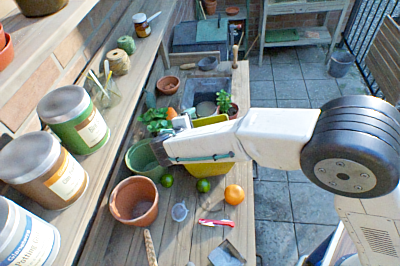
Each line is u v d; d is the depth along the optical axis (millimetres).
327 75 2503
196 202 865
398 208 315
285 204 1688
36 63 330
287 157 363
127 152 875
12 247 325
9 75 298
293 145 337
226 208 823
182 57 1374
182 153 539
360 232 397
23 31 382
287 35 2586
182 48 1549
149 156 964
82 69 713
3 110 471
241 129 387
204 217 813
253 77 2639
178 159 549
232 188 813
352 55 2371
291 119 357
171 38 1668
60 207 452
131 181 802
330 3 2144
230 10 2571
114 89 687
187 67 1359
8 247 320
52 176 400
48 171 391
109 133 572
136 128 1015
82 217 443
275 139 348
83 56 719
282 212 1655
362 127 282
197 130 535
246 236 756
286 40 2543
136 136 1016
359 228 390
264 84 2542
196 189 884
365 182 291
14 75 299
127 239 798
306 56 2761
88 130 499
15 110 497
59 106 466
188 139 501
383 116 292
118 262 755
